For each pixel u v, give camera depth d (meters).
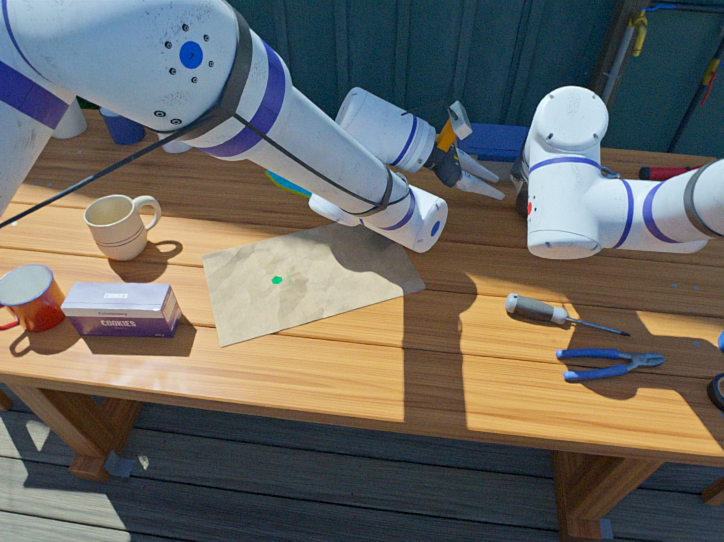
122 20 0.302
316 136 0.509
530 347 0.822
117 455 1.438
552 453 1.452
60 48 0.316
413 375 0.783
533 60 1.996
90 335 0.822
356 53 2.062
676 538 1.319
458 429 0.728
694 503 1.382
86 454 1.369
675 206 0.581
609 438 0.715
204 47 0.338
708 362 0.806
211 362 0.793
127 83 0.326
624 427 0.727
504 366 0.796
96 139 1.228
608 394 0.764
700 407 0.750
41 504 1.353
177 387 0.761
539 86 2.071
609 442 0.711
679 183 0.584
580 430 0.723
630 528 1.336
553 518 1.353
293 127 0.472
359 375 0.781
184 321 0.848
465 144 1.086
